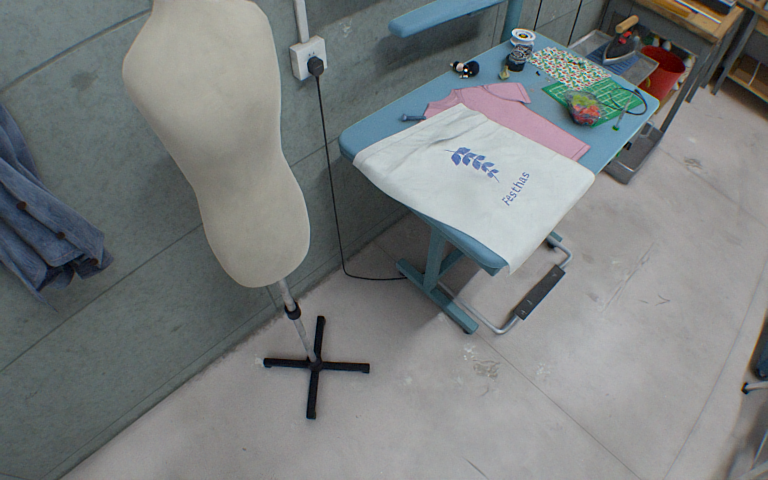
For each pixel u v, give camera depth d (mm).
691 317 1749
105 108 768
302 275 1755
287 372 1650
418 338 1732
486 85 1290
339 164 1467
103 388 1265
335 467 1445
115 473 1389
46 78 640
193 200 1102
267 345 1714
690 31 1884
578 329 1739
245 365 1663
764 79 2561
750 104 2768
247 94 568
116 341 1191
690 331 1710
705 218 2085
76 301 993
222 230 766
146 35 474
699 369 1604
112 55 711
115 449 1442
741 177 2280
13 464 1111
